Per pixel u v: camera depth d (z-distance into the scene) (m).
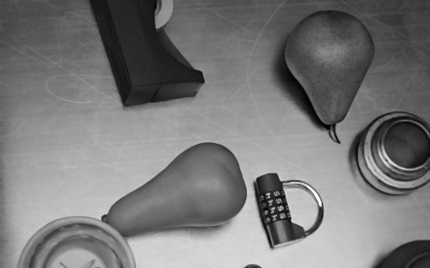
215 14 0.807
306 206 0.760
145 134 0.767
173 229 0.745
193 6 0.807
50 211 0.741
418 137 0.761
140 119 0.771
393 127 0.757
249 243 0.746
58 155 0.756
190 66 0.762
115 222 0.717
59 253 0.722
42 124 0.763
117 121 0.769
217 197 0.692
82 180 0.751
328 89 0.745
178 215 0.706
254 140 0.774
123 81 0.748
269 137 0.776
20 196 0.742
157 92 0.751
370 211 0.763
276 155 0.771
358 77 0.745
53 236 0.721
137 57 0.731
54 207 0.742
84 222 0.719
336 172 0.771
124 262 0.717
